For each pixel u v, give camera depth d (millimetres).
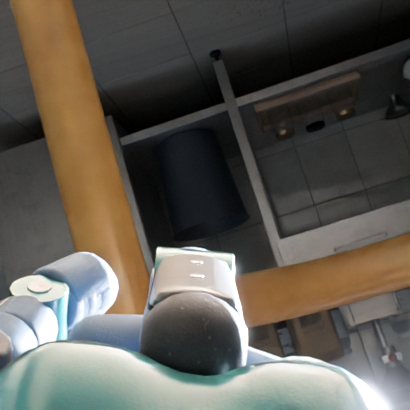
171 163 2903
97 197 1011
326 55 3239
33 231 2854
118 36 2590
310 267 1288
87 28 2486
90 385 105
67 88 1049
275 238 2716
